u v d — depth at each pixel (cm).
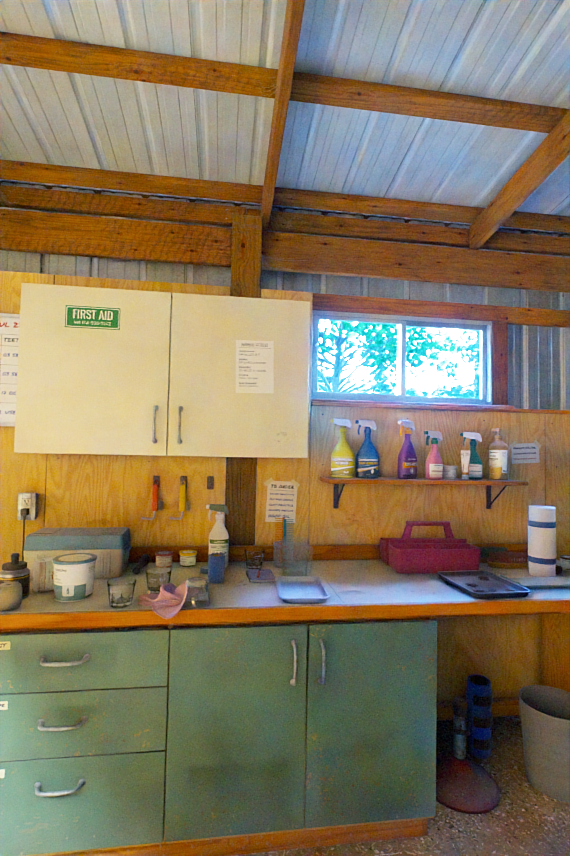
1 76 166.9
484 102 173.9
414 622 157.1
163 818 143.4
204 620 144.5
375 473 208.4
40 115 183.1
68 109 180.6
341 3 144.9
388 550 204.5
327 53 159.8
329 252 231.0
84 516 200.3
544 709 202.7
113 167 210.2
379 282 242.6
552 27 150.5
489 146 198.4
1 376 196.9
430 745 156.2
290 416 182.4
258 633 149.6
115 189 218.7
